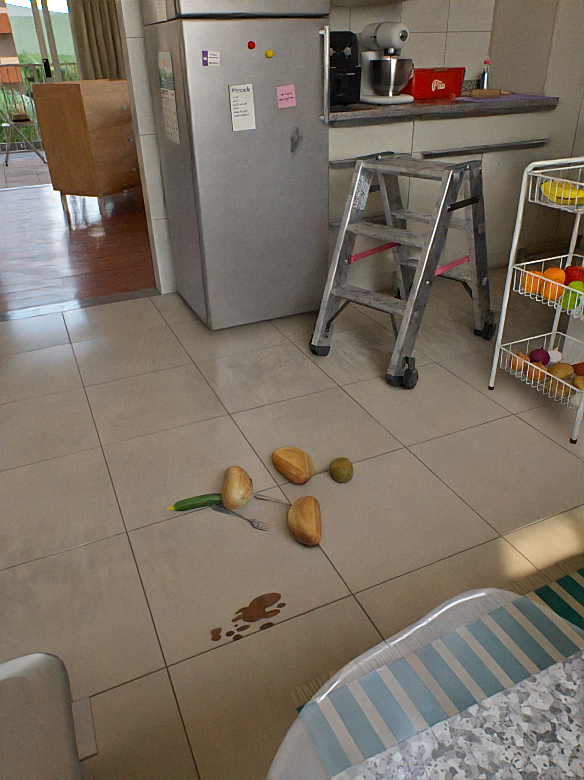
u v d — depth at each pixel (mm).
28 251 4025
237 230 2518
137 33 2641
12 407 2217
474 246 2321
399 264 2689
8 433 2063
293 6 2218
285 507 1689
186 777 1063
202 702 1186
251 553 1537
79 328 2852
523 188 1876
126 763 1087
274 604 1392
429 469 1828
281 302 2763
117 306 3091
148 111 2799
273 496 1732
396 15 3078
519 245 3372
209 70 2198
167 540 1586
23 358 2579
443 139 2866
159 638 1319
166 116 2555
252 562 1509
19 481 1826
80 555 1546
